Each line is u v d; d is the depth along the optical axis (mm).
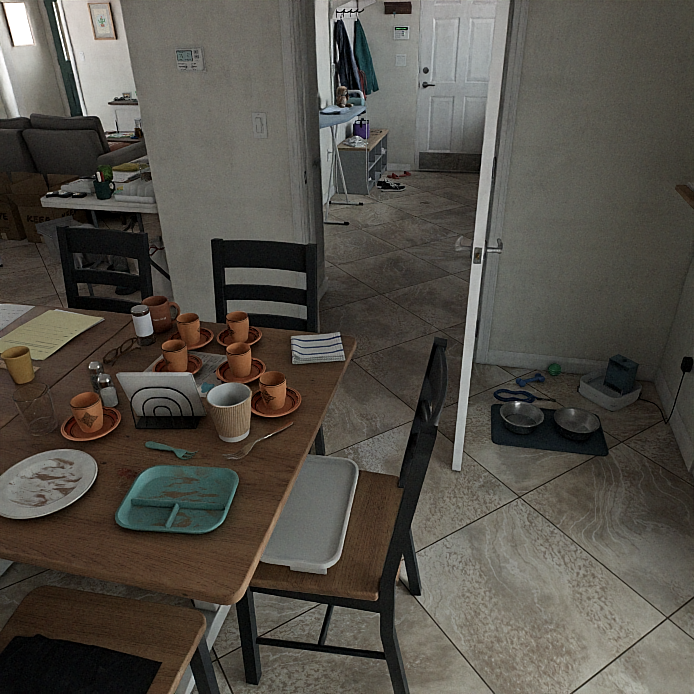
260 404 1472
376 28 6182
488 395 2830
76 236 2246
